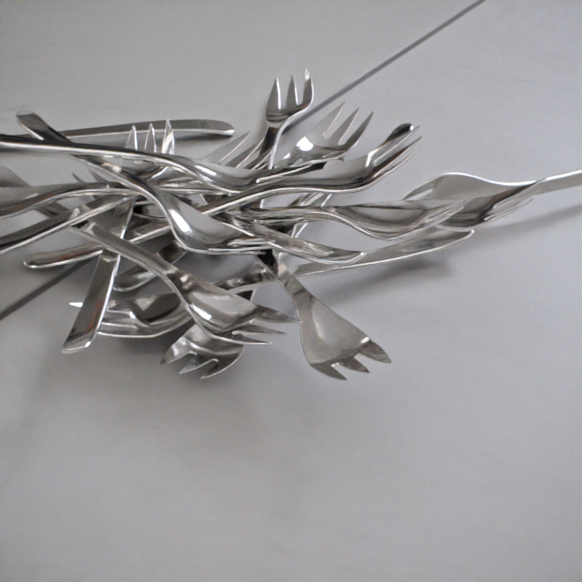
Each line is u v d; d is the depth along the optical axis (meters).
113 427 0.467
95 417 0.471
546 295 0.538
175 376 0.491
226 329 0.484
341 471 0.451
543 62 0.716
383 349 0.462
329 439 0.464
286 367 0.497
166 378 0.490
